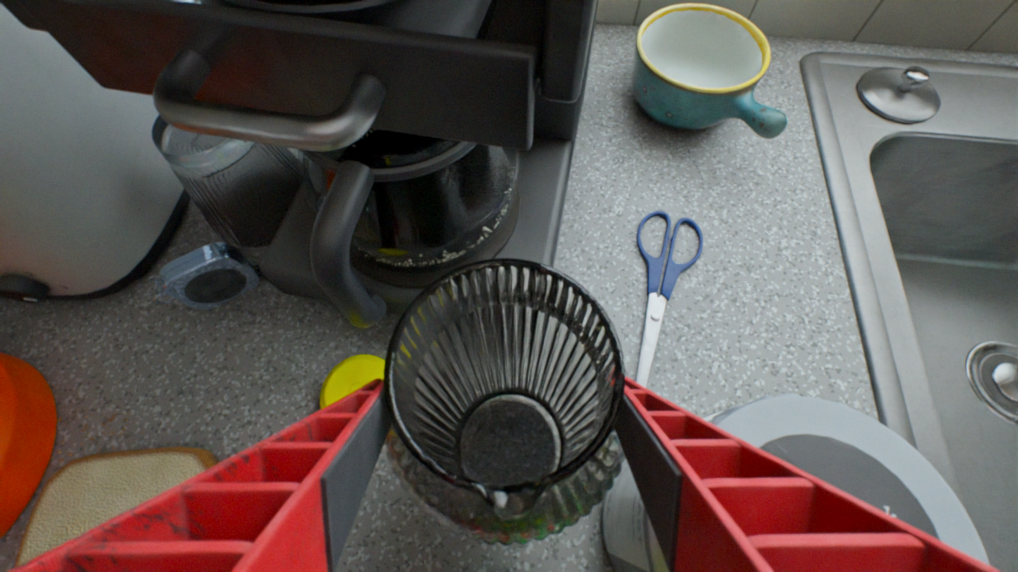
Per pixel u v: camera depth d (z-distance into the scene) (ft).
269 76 0.491
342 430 0.346
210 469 0.268
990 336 1.634
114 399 1.001
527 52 0.411
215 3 0.469
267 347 1.052
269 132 0.436
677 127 1.291
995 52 1.479
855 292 1.094
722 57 1.361
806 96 1.395
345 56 0.447
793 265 1.138
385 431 0.402
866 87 1.374
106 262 1.023
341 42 0.434
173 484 0.889
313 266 0.643
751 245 1.164
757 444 0.513
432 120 0.502
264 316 1.086
